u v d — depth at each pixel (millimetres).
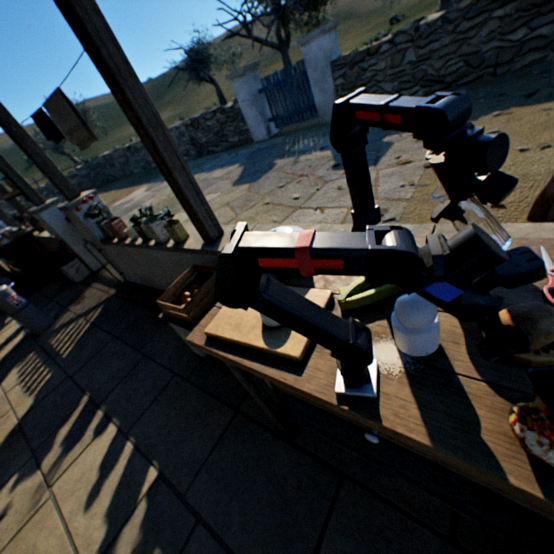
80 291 3735
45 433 1948
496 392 500
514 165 2352
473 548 890
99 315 3006
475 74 4345
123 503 1384
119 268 3233
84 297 3527
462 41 4181
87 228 2844
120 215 6442
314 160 4365
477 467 436
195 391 1747
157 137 1467
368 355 504
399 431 507
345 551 980
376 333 681
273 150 5845
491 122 3125
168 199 5915
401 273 363
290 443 1312
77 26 1213
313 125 6304
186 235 2053
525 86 3534
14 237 4185
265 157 5638
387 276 370
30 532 1455
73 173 12119
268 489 1199
